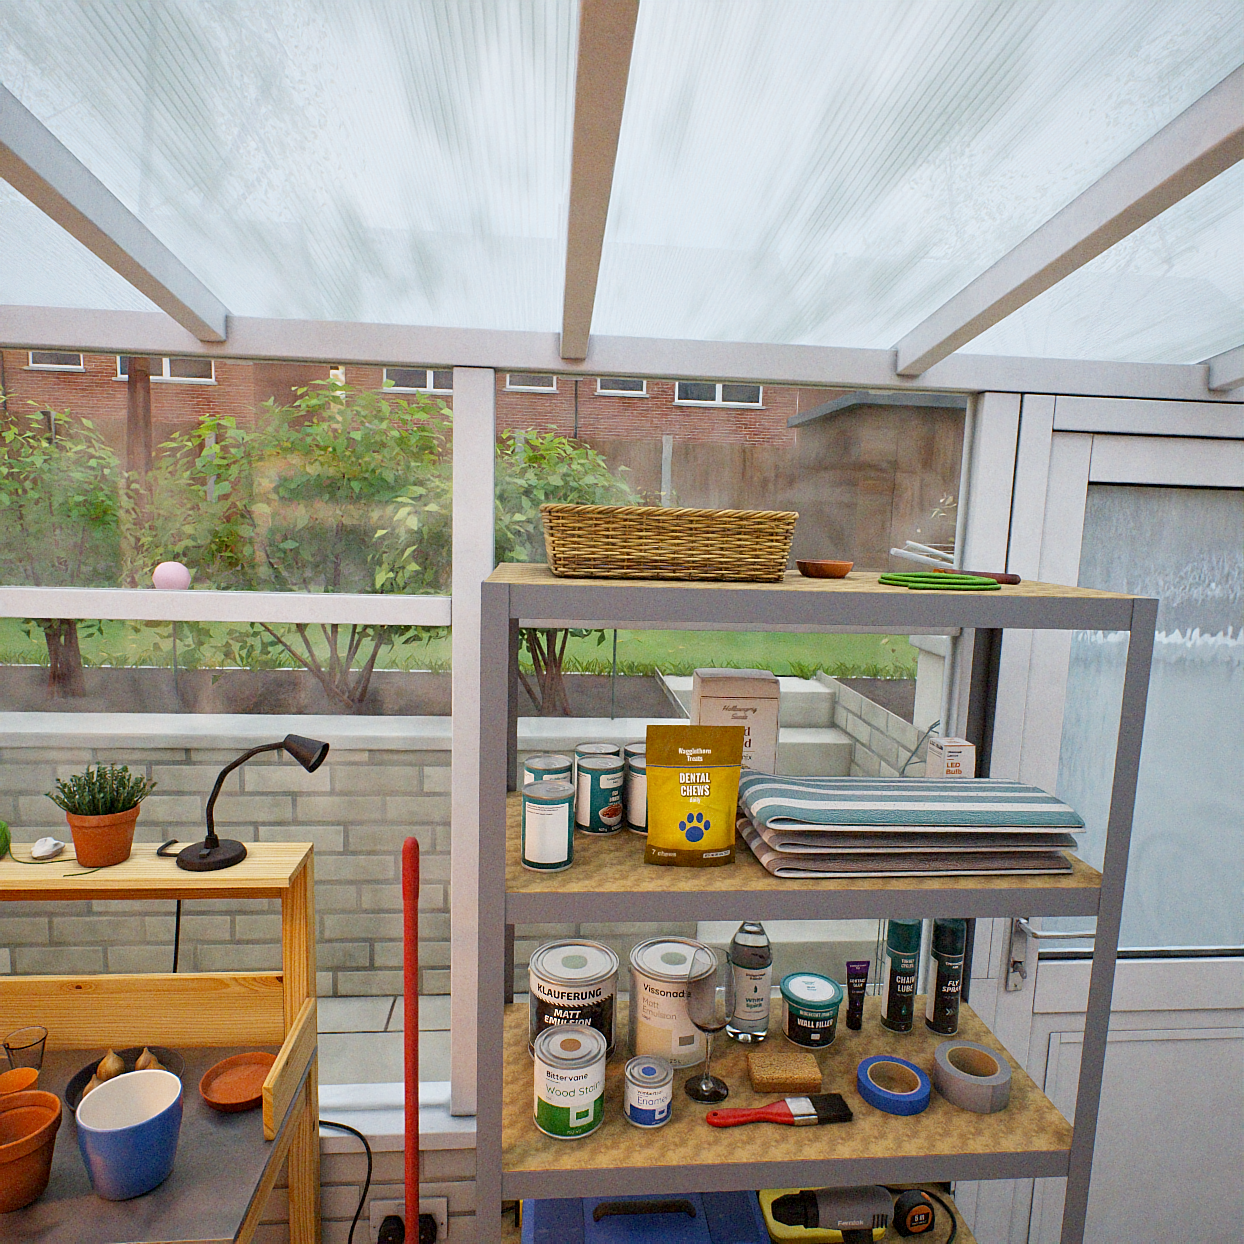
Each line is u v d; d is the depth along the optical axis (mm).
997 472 1590
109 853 1390
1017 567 1614
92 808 1374
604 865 1230
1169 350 1578
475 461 1503
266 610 1516
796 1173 1234
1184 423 1604
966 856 1253
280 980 1511
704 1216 1411
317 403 3395
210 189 1056
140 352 1449
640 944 1520
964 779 1409
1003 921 1716
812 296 1398
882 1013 1564
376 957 3191
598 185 900
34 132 894
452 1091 1667
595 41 679
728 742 1226
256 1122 1334
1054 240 1061
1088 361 1571
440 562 3613
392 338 1457
